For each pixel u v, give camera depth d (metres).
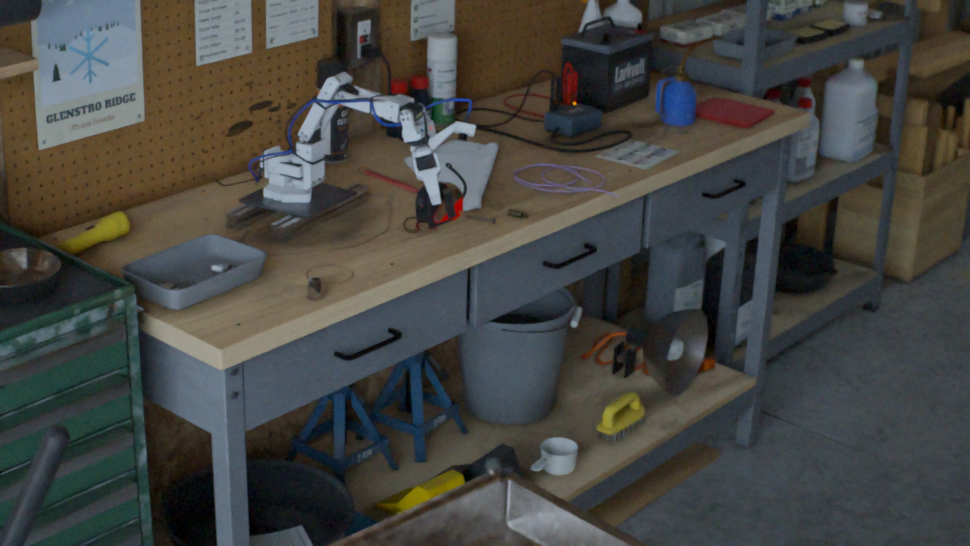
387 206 2.937
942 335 4.561
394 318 2.697
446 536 2.173
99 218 2.847
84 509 2.373
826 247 5.194
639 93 3.615
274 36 3.058
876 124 4.456
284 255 2.703
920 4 4.538
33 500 1.683
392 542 2.096
